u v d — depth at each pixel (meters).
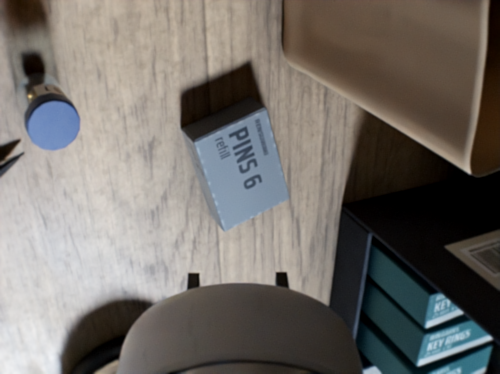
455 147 0.242
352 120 0.400
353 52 0.293
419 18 0.244
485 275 0.357
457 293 0.343
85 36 0.304
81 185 0.338
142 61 0.323
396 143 0.426
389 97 0.275
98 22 0.304
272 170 0.364
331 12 0.302
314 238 0.430
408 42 0.255
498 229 0.404
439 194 0.444
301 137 0.389
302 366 0.146
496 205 0.433
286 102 0.373
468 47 0.224
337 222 0.433
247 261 0.413
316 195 0.414
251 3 0.335
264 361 0.144
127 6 0.307
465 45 0.225
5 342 0.359
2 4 0.280
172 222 0.375
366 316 0.450
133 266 0.376
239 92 0.356
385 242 0.388
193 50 0.333
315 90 0.378
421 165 0.445
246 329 0.174
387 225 0.404
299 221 0.418
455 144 0.242
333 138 0.400
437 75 0.244
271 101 0.368
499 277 0.356
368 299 0.430
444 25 0.232
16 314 0.355
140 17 0.312
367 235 0.404
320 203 0.419
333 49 0.308
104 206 0.350
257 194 0.367
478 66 0.222
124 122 0.334
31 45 0.294
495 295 0.341
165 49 0.326
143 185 0.355
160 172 0.357
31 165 0.321
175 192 0.367
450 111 0.242
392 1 0.257
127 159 0.344
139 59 0.322
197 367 0.144
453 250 0.380
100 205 0.349
